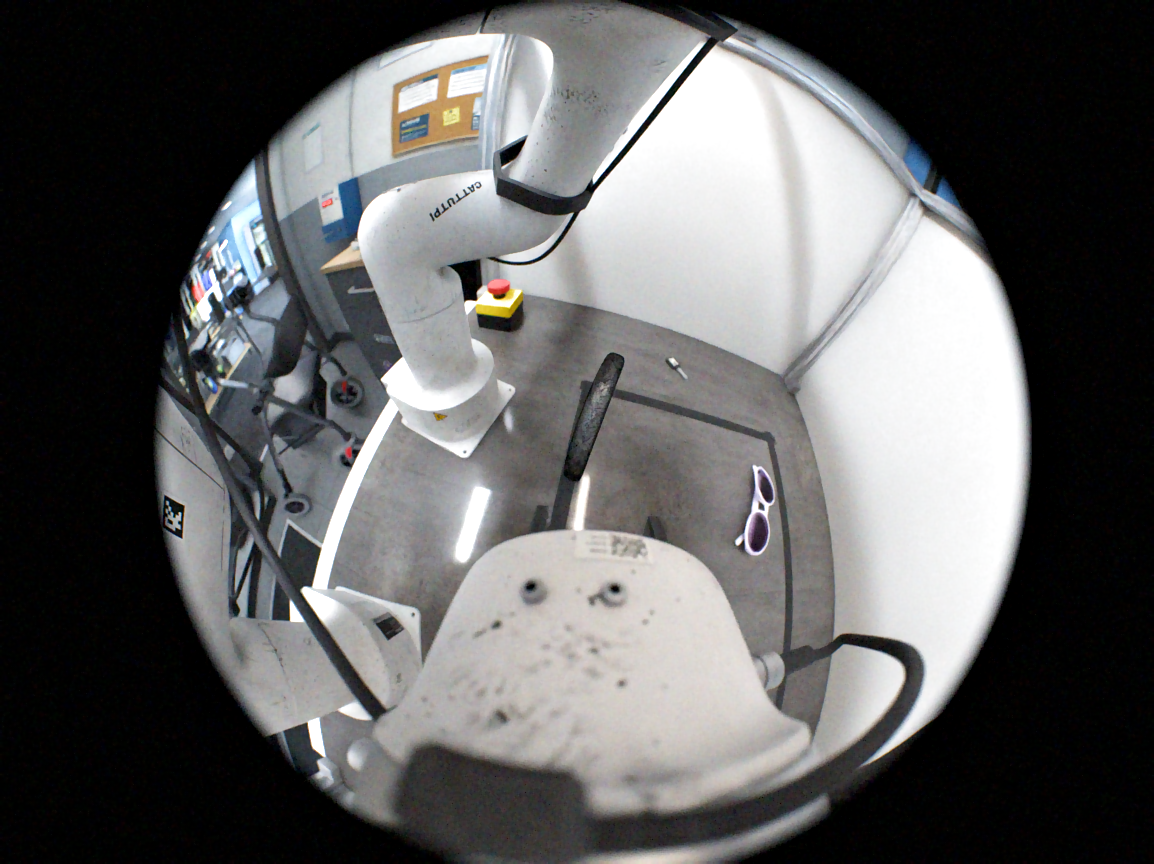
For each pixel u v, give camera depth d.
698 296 0.441
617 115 0.055
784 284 0.359
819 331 0.409
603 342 0.455
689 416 0.402
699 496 0.333
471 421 0.287
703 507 0.326
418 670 0.160
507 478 0.299
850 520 0.301
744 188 0.239
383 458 0.275
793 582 0.286
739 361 0.525
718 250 0.351
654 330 0.509
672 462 0.353
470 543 0.253
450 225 0.122
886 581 0.183
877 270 0.214
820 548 0.321
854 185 0.126
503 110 0.163
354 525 0.224
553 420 0.352
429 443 0.300
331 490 0.934
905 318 0.189
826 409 0.410
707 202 0.282
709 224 0.315
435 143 0.447
